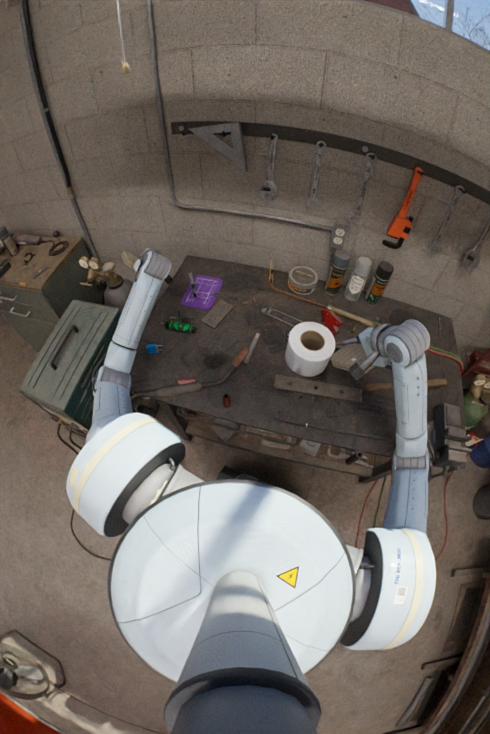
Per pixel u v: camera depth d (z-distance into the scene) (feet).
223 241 3.992
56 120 2.544
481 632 2.157
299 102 2.090
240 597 0.491
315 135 2.350
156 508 1.041
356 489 5.073
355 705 2.402
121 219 4.037
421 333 1.528
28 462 5.272
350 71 1.634
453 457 2.250
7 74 1.684
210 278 3.999
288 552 0.865
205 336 3.502
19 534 4.386
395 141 2.106
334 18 1.164
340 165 2.574
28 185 3.613
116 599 0.800
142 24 1.432
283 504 1.028
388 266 3.239
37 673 2.175
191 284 3.582
